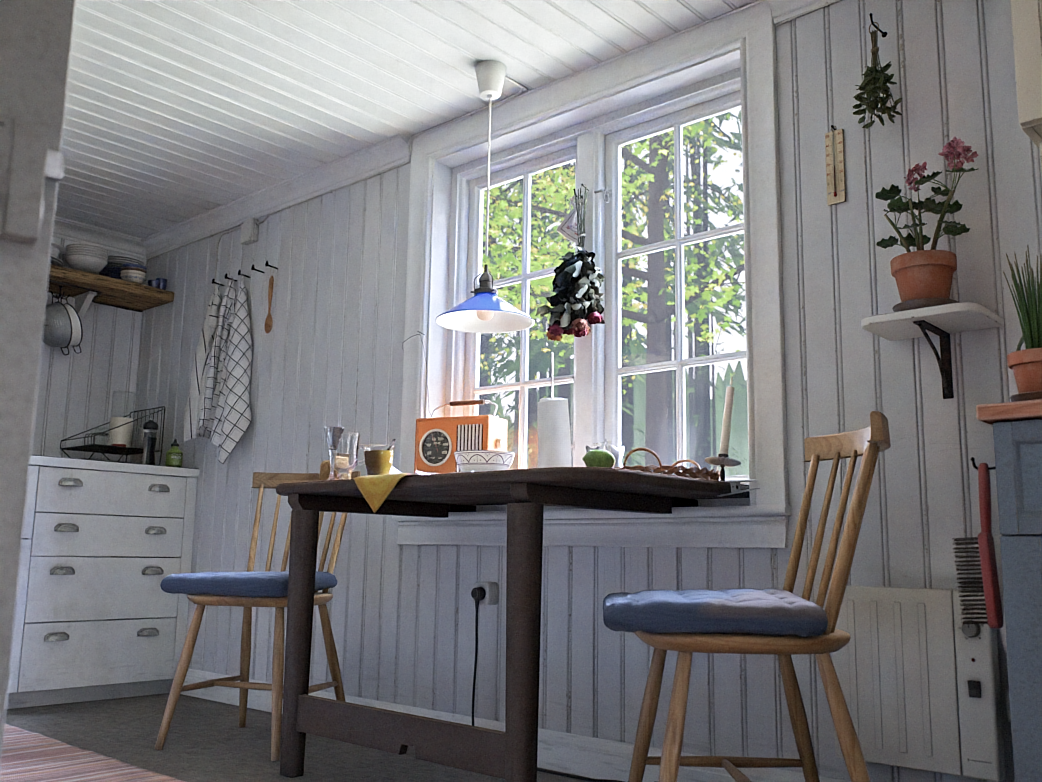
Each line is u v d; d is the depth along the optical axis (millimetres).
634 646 2552
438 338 3280
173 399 4313
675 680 1714
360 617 3288
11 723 3216
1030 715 1568
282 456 3709
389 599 3204
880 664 2053
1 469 832
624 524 2607
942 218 2015
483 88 2876
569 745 2633
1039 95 1819
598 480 2010
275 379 3809
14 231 839
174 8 2623
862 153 2312
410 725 2242
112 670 3747
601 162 2995
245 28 2718
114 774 2495
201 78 3011
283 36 2757
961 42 2190
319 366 3630
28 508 3574
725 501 2525
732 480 2339
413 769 2636
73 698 3672
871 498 2189
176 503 4009
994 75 2132
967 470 2063
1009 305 2048
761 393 2389
